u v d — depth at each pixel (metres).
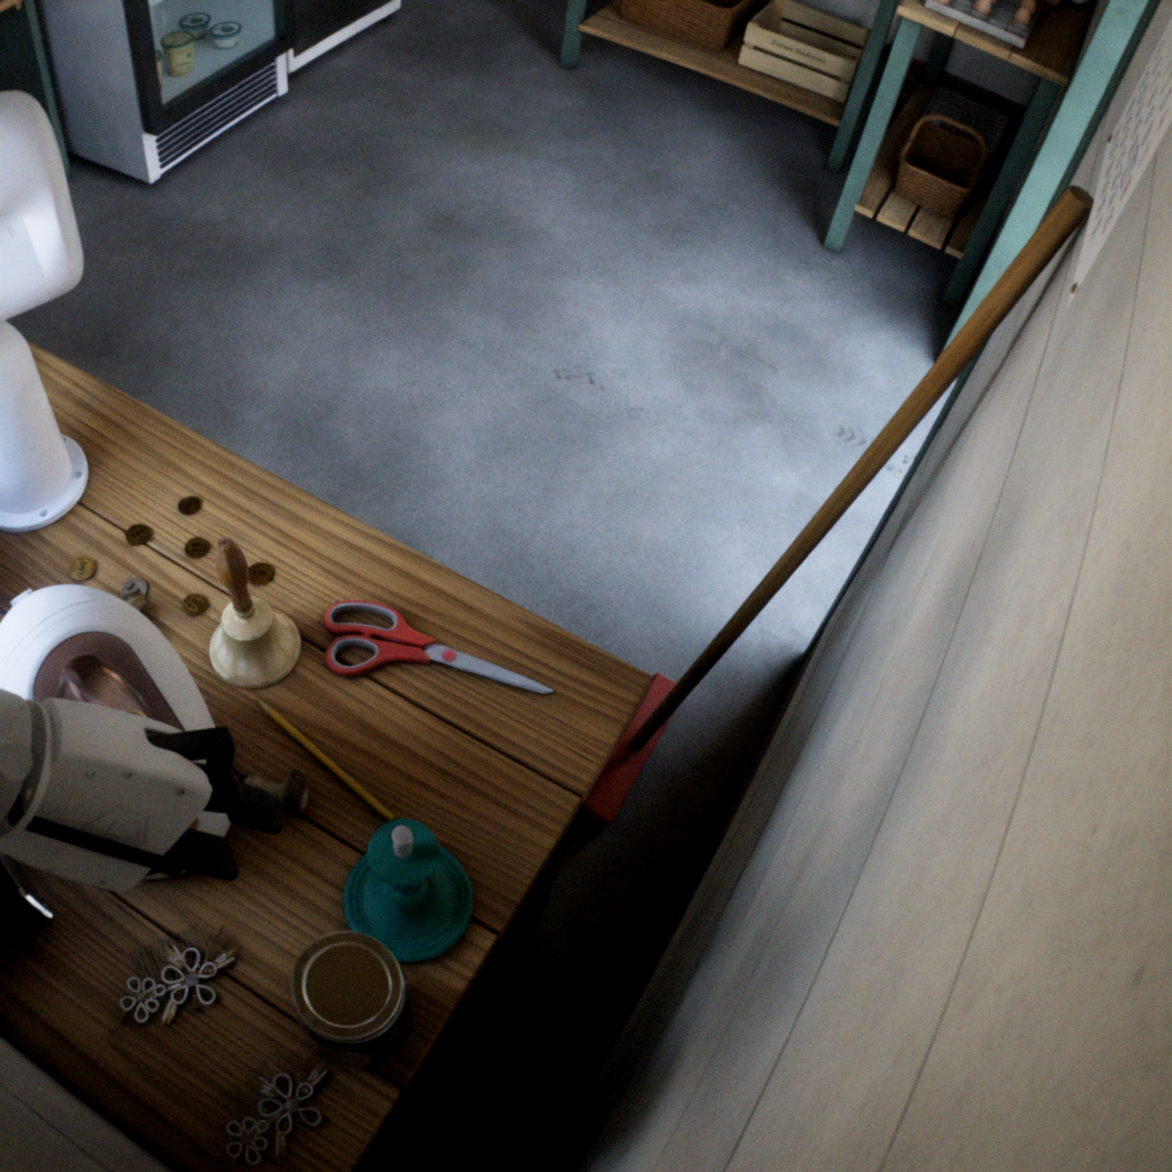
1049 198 2.085
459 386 2.329
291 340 2.355
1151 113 0.616
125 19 2.184
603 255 2.657
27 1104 0.494
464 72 3.139
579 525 2.147
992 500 0.626
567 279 2.584
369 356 2.352
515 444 2.250
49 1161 0.400
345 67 3.097
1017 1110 0.178
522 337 2.443
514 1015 1.585
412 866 0.688
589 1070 1.547
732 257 2.721
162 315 2.362
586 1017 1.596
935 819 0.377
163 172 2.691
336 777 0.843
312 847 0.807
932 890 0.330
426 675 0.907
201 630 0.903
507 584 2.045
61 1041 0.688
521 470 2.211
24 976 0.710
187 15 2.688
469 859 0.818
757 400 2.418
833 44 3.124
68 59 2.376
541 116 3.024
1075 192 0.747
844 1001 0.360
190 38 2.507
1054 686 0.308
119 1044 0.695
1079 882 0.212
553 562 2.088
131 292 2.398
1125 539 0.303
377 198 2.697
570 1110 1.475
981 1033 0.219
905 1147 0.221
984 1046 0.213
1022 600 0.415
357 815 0.827
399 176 2.766
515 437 2.262
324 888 0.789
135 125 2.455
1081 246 0.731
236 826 0.807
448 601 0.952
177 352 2.297
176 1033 0.707
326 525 0.983
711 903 1.159
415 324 2.428
